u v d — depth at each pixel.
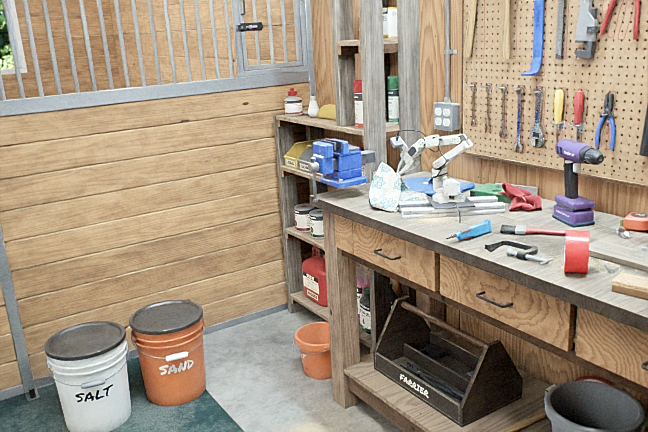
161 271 3.195
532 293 1.681
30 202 2.796
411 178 2.667
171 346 2.673
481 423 2.224
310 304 3.408
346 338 2.598
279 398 2.785
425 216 2.139
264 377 2.957
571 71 2.076
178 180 3.145
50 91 6.138
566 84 2.101
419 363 2.586
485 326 2.695
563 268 1.662
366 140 2.660
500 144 2.391
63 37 6.100
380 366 2.564
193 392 2.796
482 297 1.791
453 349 2.614
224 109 3.191
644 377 1.451
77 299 2.998
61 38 6.089
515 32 2.231
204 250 3.299
